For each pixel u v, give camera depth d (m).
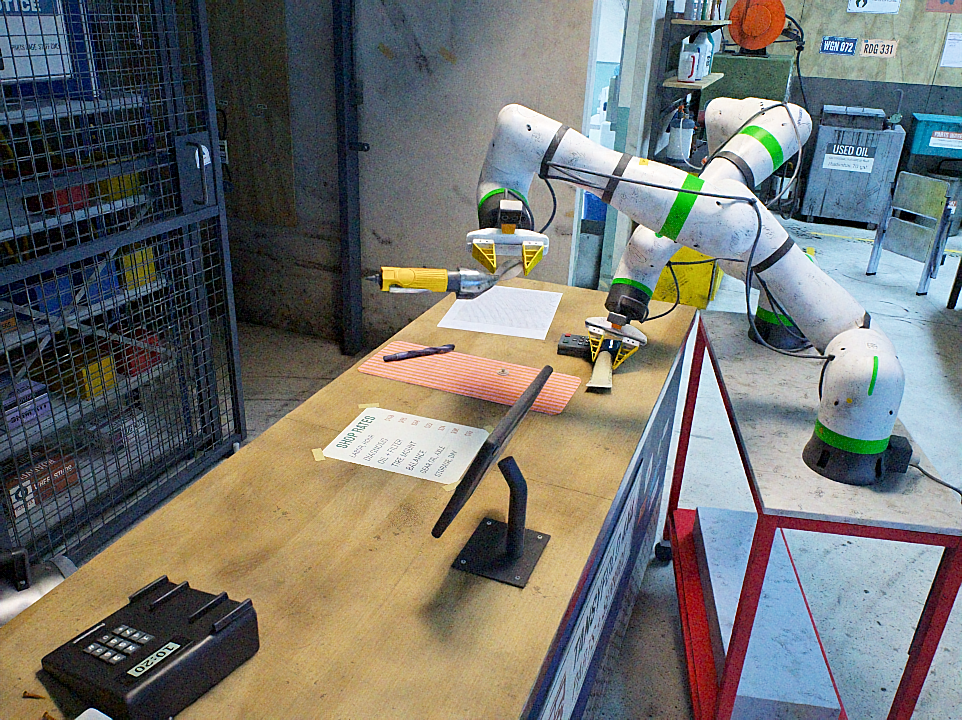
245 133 4.057
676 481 2.602
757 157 1.806
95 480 2.585
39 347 2.285
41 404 2.337
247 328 4.479
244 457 1.485
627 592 2.109
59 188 2.250
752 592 1.519
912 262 6.243
